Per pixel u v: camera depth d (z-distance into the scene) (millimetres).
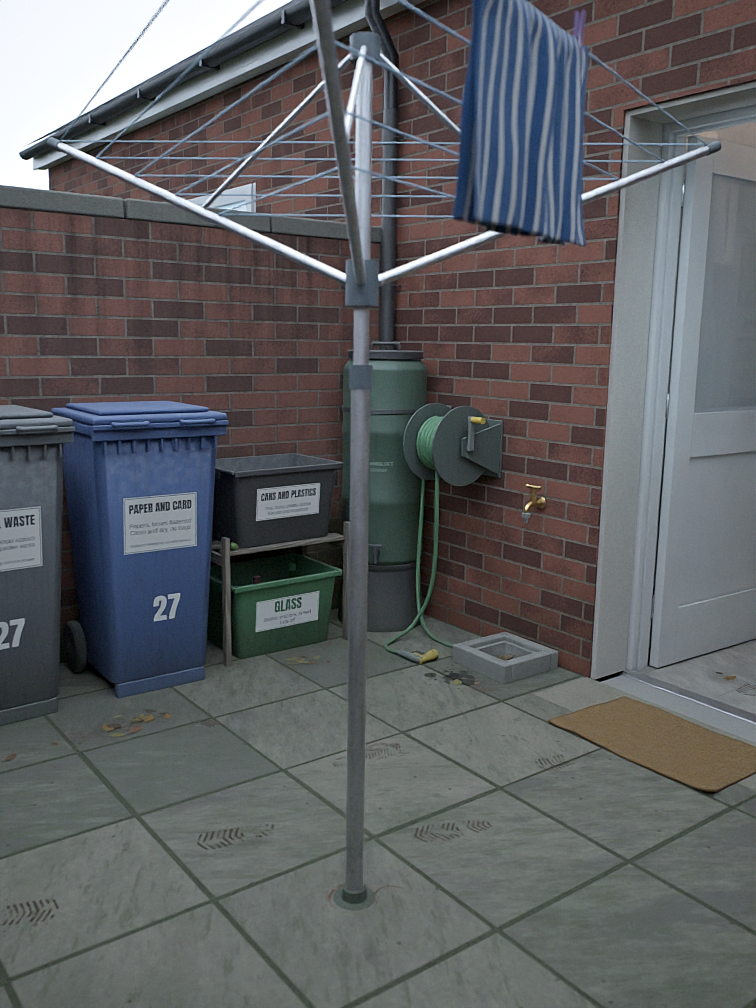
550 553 3592
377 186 4254
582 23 1468
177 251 3595
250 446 3929
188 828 2378
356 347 1857
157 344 3604
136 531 3135
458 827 2405
